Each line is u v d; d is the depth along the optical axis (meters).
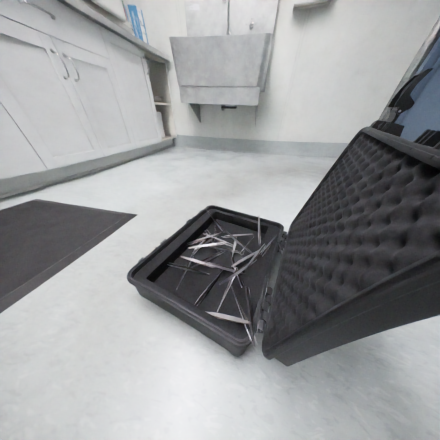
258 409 0.324
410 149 0.196
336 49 1.636
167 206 0.934
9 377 0.368
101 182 1.190
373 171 0.270
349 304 0.160
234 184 1.244
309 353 0.236
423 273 0.118
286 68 1.761
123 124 1.480
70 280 0.535
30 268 0.562
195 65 1.513
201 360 0.374
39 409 0.332
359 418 0.328
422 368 0.393
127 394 0.338
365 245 0.191
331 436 0.310
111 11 1.281
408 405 0.348
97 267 0.575
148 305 0.468
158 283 0.483
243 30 1.649
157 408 0.324
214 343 0.398
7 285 0.515
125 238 0.699
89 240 0.671
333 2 1.525
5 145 0.883
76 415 0.323
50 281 0.534
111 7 1.274
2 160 0.880
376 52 1.606
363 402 0.343
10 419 0.328
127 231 0.738
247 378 0.354
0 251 0.624
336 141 1.986
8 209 0.845
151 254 0.503
